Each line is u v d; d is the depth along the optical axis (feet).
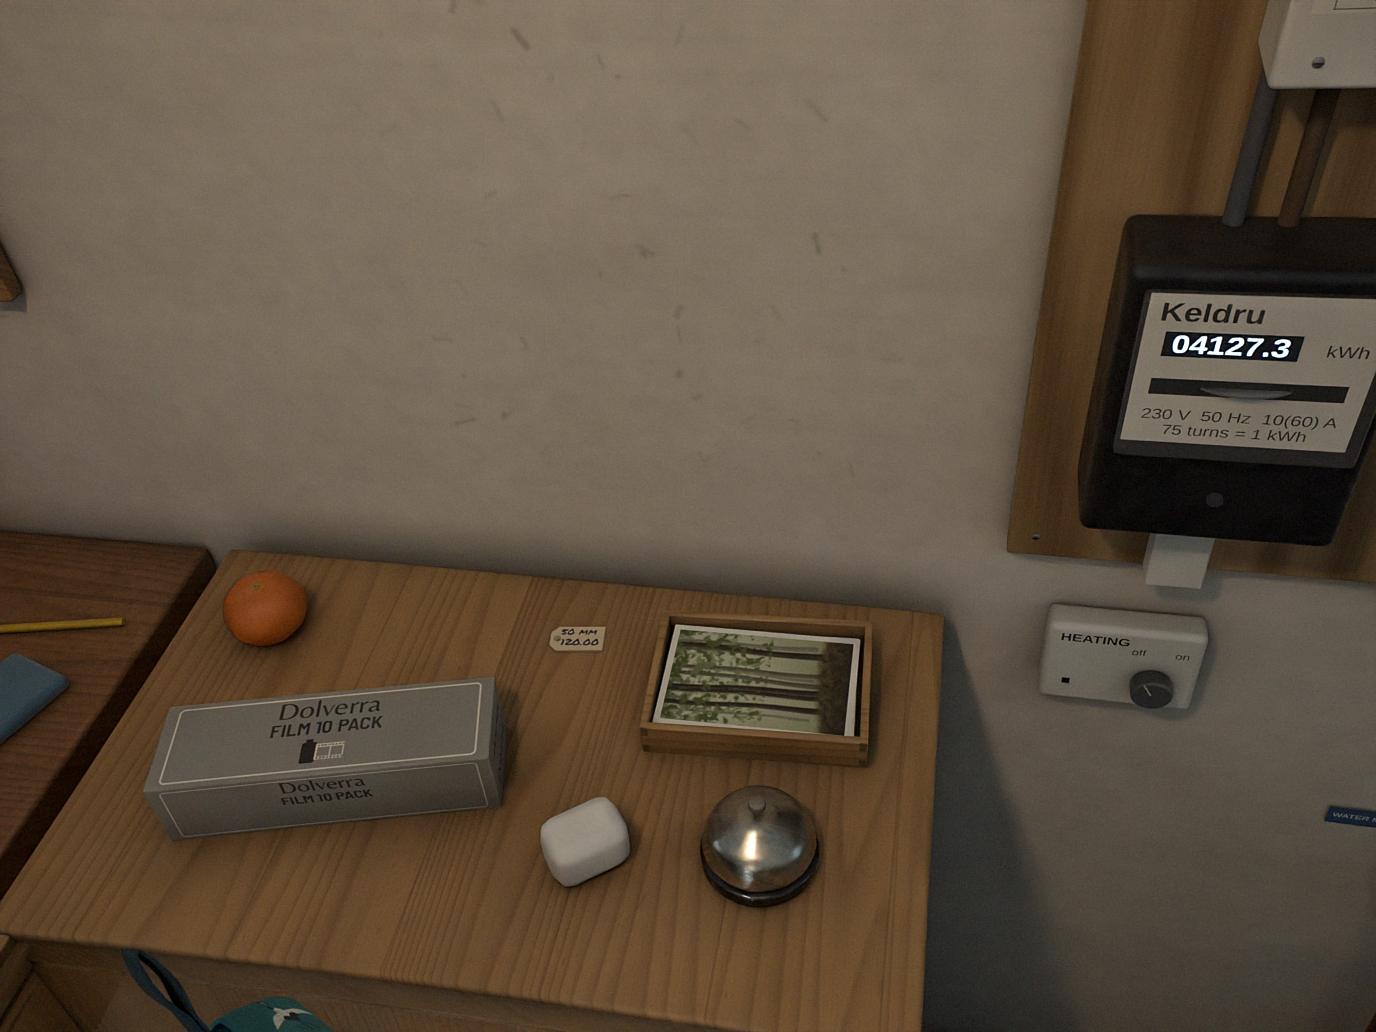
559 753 3.292
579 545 3.743
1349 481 2.775
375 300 3.273
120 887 3.105
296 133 2.991
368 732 3.129
